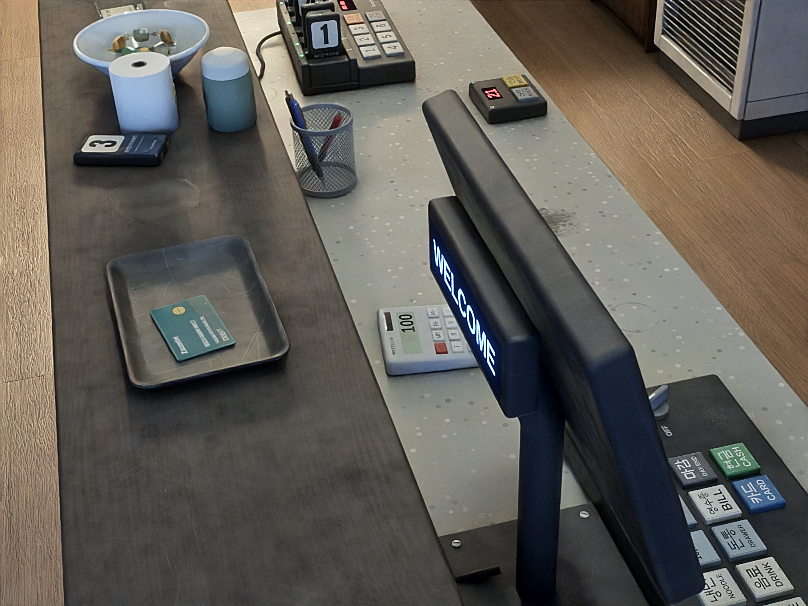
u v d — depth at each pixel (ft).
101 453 3.133
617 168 11.103
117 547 2.863
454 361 4.110
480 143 2.729
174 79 4.966
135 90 4.415
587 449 2.741
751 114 11.242
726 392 3.810
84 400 3.310
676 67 12.433
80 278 3.798
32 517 7.733
